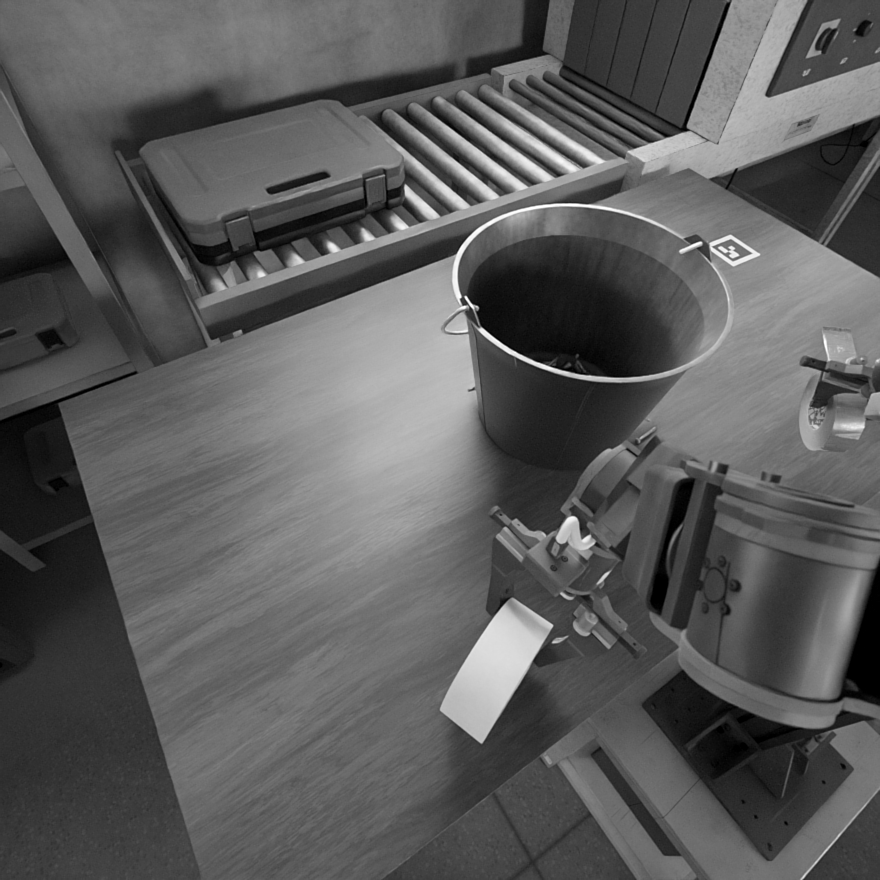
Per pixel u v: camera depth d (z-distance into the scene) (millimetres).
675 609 266
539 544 420
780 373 893
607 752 881
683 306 712
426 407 839
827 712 206
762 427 827
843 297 1010
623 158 1316
